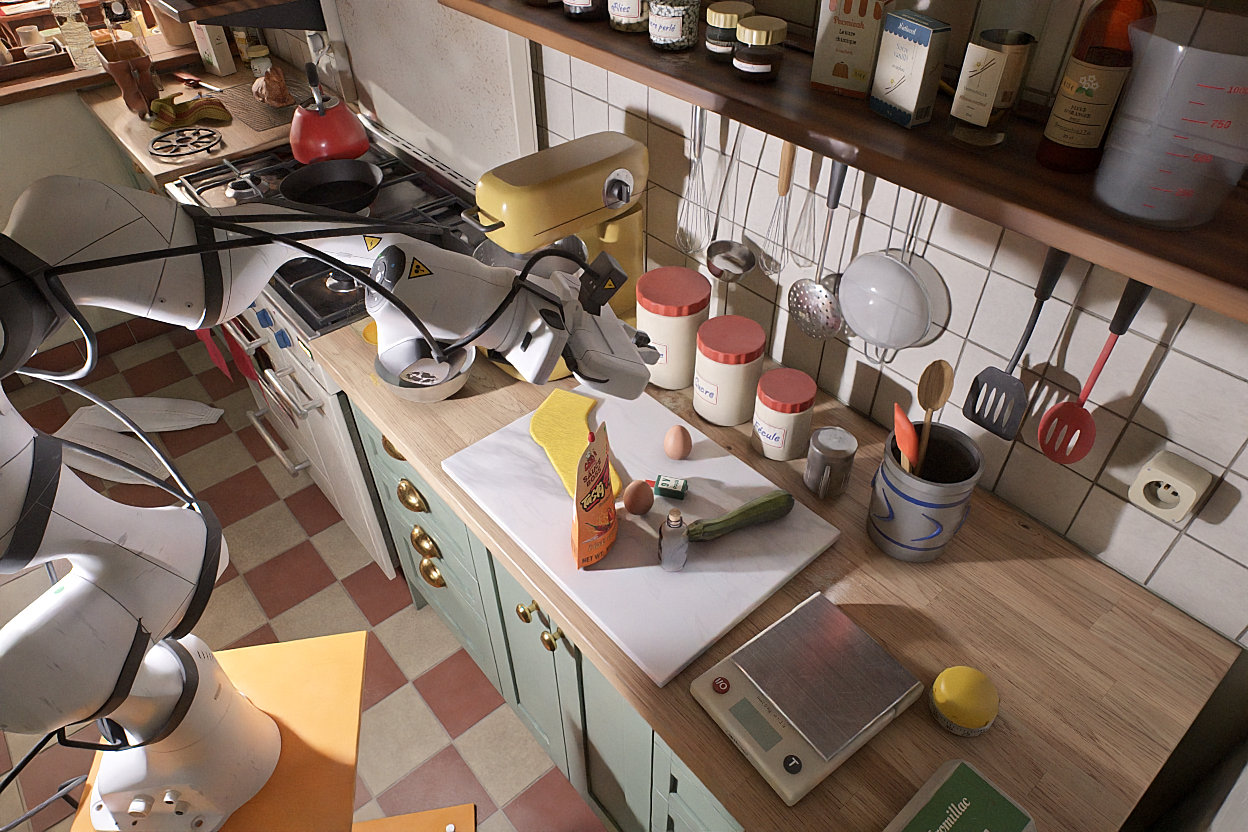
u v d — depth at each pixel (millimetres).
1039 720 927
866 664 945
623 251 1428
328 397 1649
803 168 1198
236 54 2764
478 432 1312
